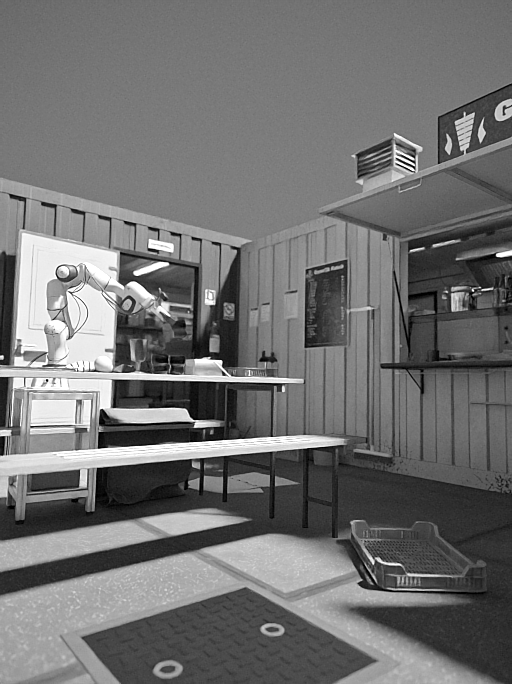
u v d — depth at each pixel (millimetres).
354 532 2313
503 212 3714
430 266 6820
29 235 4632
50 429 2717
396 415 4358
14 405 2889
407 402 4259
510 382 3602
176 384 9040
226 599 1714
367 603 1711
